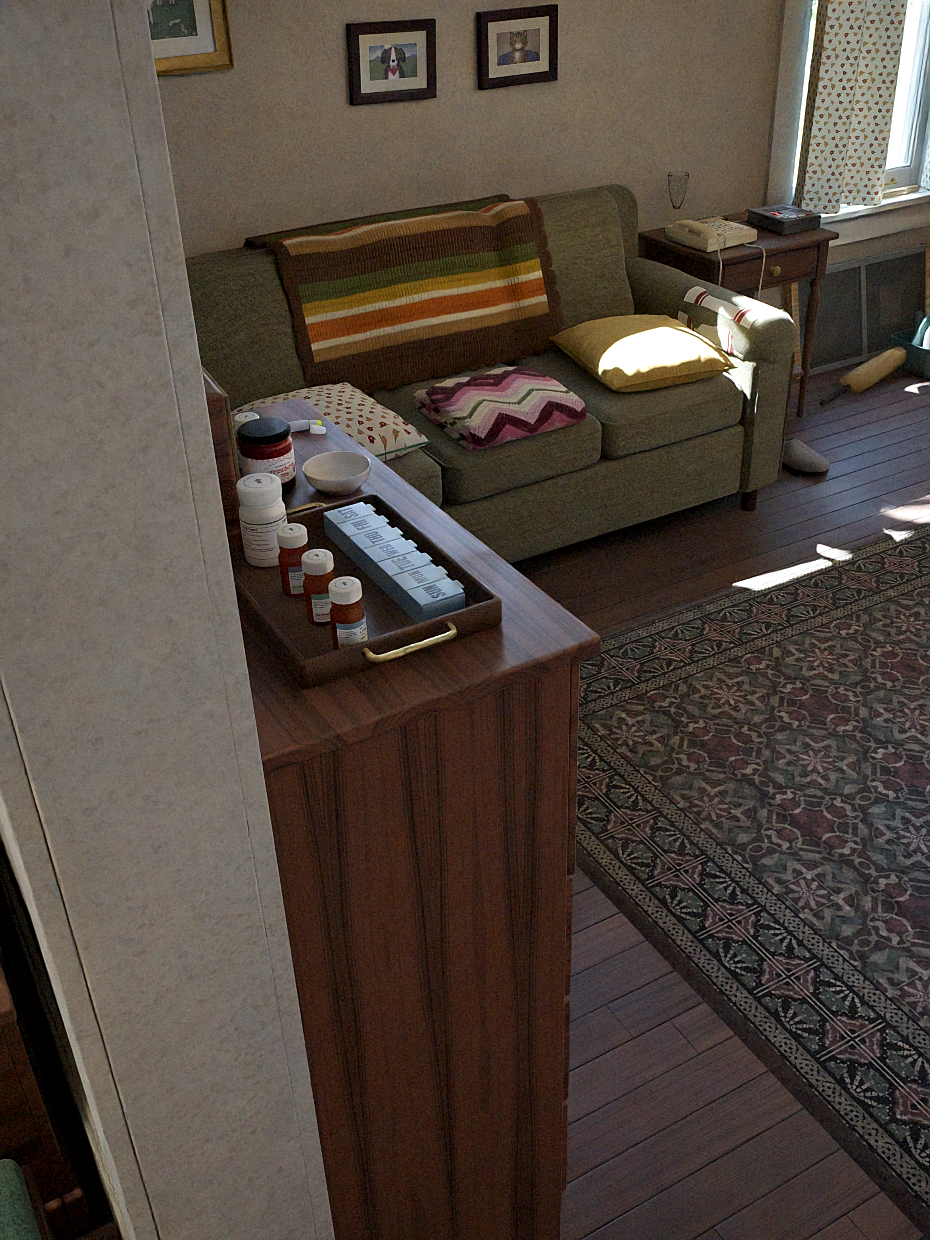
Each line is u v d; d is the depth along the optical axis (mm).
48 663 784
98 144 658
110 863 881
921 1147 1890
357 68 3314
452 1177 1565
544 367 3506
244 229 3384
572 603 3278
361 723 1117
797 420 4244
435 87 3446
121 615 794
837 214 4376
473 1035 1448
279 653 1198
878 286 4654
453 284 3400
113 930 910
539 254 3509
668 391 3333
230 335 3147
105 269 690
